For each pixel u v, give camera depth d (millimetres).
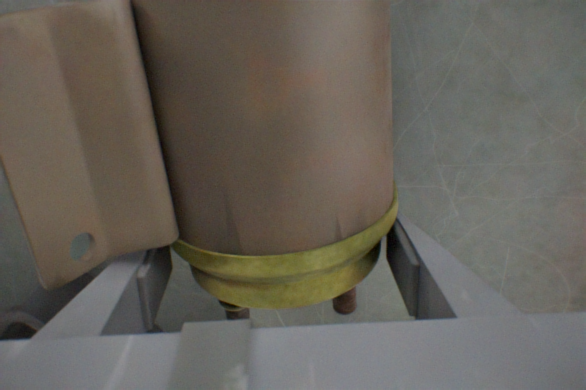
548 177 190
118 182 130
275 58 115
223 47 114
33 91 113
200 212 136
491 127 184
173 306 232
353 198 136
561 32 169
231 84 118
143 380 64
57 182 121
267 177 126
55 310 201
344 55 121
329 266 139
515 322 72
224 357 66
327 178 130
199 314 233
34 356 69
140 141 127
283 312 228
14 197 115
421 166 193
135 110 124
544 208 195
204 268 143
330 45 118
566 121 181
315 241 135
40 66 113
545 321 72
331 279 147
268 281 141
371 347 68
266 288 145
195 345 69
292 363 66
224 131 123
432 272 127
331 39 118
